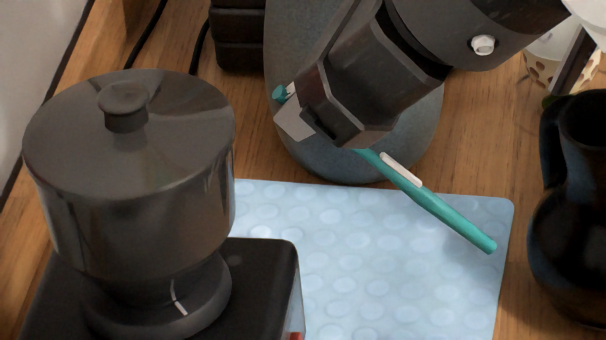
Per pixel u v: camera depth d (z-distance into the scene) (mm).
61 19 1463
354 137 901
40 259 1304
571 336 1199
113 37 1493
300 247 1291
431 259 1270
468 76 1461
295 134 978
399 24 881
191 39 1538
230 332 959
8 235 1238
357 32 884
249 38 1456
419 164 1368
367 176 1332
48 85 1431
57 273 1010
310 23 1260
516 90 1440
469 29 848
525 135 1389
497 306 1228
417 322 1217
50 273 1011
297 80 909
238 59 1470
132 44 1538
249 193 1348
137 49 1522
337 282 1257
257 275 996
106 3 1484
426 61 886
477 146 1382
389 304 1234
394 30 882
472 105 1427
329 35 921
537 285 1244
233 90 1469
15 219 1252
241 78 1483
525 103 1424
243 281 992
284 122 975
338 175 1333
